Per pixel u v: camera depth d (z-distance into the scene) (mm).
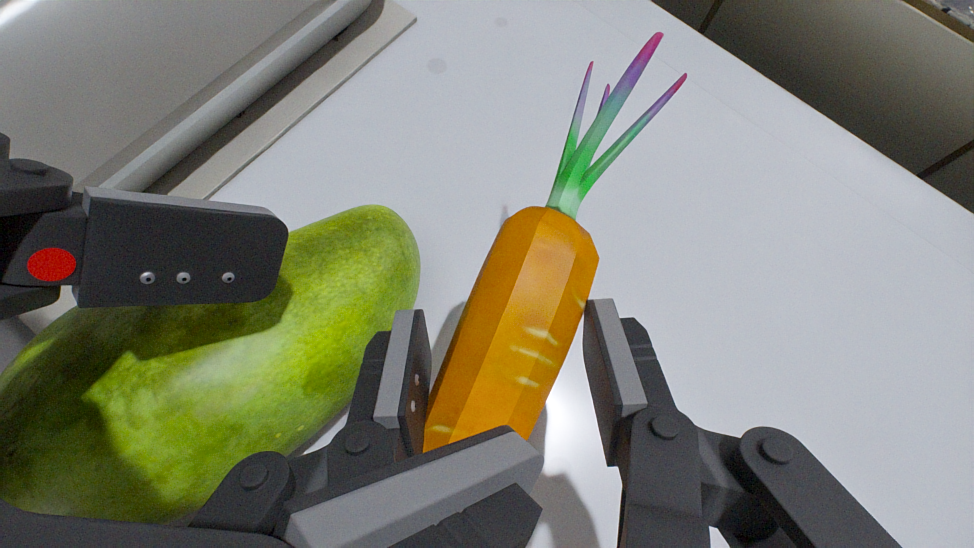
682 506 85
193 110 189
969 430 205
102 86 220
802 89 299
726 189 235
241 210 111
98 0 236
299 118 227
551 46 255
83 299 96
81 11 233
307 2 245
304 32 208
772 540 98
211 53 231
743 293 218
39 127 211
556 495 185
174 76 225
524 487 72
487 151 232
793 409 202
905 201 242
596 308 128
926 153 279
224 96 195
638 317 210
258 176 218
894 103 272
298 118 227
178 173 213
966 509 194
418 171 225
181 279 106
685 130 244
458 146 231
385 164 225
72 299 192
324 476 99
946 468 199
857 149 250
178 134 189
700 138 244
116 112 217
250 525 87
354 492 52
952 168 276
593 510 184
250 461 97
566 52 255
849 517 82
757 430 96
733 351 209
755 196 235
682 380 203
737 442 99
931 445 202
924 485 196
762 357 209
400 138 230
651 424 98
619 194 229
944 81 250
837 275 224
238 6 241
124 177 182
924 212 241
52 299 95
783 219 232
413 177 224
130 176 191
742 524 97
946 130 264
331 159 224
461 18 257
